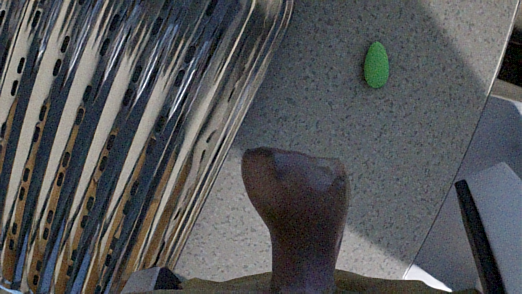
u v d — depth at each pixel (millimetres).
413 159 298
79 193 280
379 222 313
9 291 299
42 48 245
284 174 62
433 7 262
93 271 301
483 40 273
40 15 236
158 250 285
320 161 63
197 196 265
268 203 64
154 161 276
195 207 266
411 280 67
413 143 294
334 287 67
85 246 292
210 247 305
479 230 52
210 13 252
